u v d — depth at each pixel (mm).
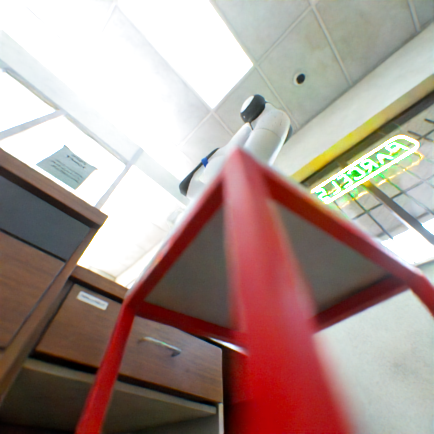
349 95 2150
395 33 1948
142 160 1843
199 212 258
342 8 1852
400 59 1908
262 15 1885
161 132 2513
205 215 261
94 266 4043
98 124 1664
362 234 291
